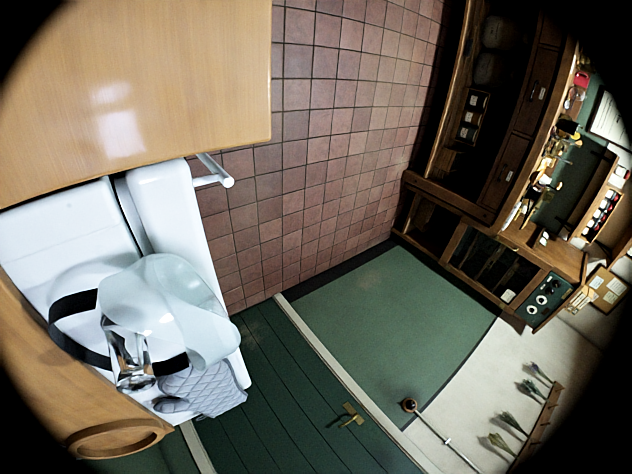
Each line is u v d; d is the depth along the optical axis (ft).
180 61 0.375
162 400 1.020
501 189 4.521
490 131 5.841
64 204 0.449
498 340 5.023
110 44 0.294
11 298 0.406
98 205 0.501
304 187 4.746
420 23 4.004
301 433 3.605
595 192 3.890
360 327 5.468
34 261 0.451
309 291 6.307
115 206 0.540
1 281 0.378
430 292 6.350
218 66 0.417
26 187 0.317
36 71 0.244
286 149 4.027
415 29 4.031
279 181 4.312
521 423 3.318
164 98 0.396
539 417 3.286
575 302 3.914
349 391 4.256
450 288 6.464
